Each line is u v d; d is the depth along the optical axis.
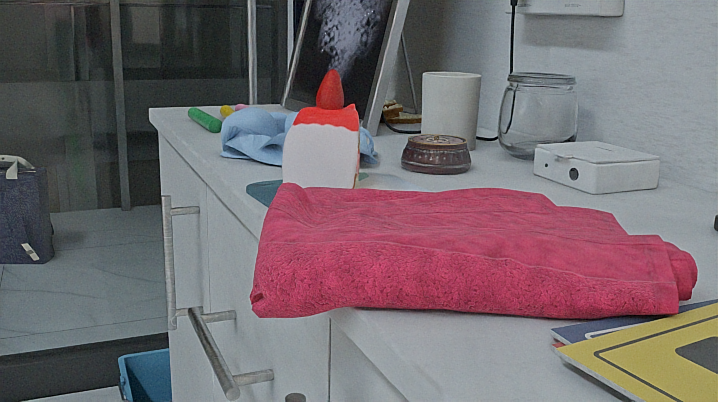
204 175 0.713
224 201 0.634
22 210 2.589
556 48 0.832
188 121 0.973
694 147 0.660
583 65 0.792
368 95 0.896
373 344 0.344
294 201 0.433
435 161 0.673
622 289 0.345
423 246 0.364
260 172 0.669
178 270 1.020
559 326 0.347
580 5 0.739
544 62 0.855
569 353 0.299
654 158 0.637
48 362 1.720
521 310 0.352
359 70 0.926
